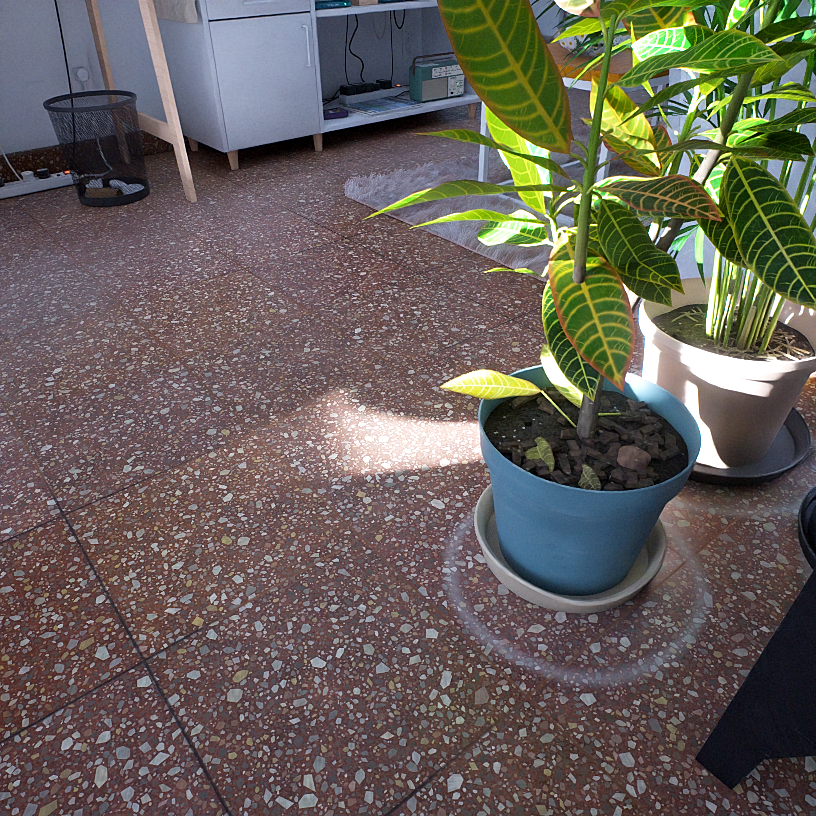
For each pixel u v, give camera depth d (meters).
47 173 2.194
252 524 0.944
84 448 1.090
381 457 1.059
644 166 0.659
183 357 1.319
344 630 0.798
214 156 2.506
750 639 0.778
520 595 0.829
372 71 2.981
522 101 0.487
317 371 1.268
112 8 2.261
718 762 0.642
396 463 1.047
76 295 1.555
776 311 0.918
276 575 0.868
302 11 2.233
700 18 0.736
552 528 0.748
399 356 1.308
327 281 1.593
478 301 1.494
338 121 2.549
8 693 0.737
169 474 1.034
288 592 0.846
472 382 0.834
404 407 1.168
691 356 0.912
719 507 0.955
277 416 1.153
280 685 0.741
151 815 0.632
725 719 0.617
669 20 0.682
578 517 0.721
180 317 1.456
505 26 0.455
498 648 0.775
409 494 0.989
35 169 2.322
